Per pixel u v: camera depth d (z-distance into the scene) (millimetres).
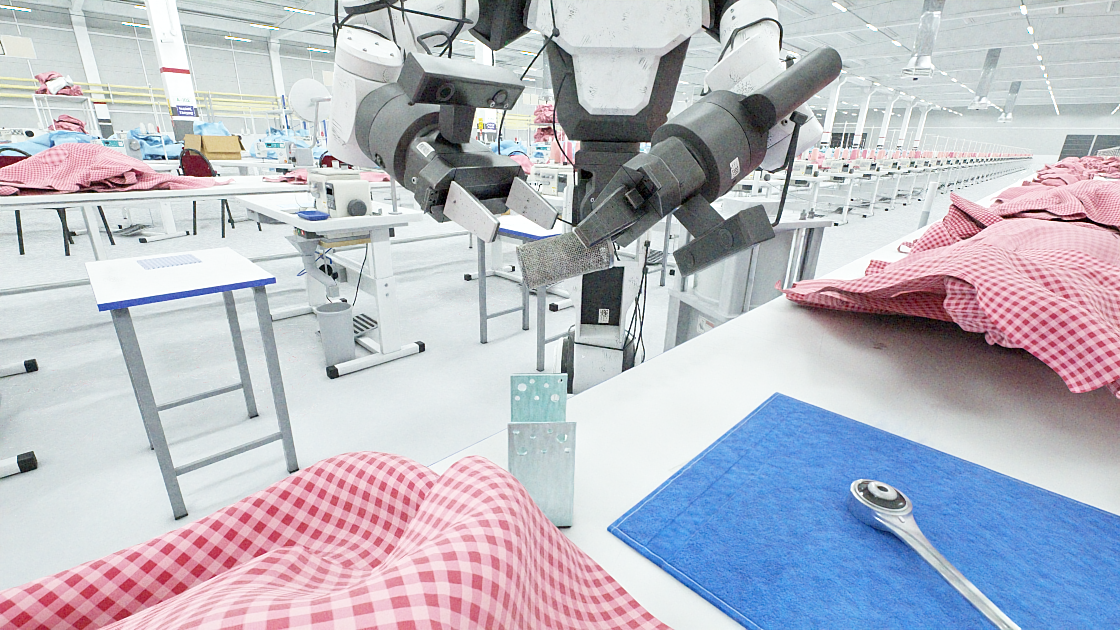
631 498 504
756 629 366
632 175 401
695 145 436
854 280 802
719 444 591
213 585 192
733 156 436
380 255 2365
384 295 2428
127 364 1671
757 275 1892
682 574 411
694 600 393
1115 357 491
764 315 1061
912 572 419
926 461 569
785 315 1065
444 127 459
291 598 166
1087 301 600
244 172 6412
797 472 545
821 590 400
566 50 811
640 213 415
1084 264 836
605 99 832
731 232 415
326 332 2382
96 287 1324
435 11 757
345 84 497
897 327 1011
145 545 291
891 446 597
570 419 644
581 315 1050
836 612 381
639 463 559
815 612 381
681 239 2105
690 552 434
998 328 610
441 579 177
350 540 319
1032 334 547
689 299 2060
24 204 2279
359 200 2228
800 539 451
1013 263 659
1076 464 578
